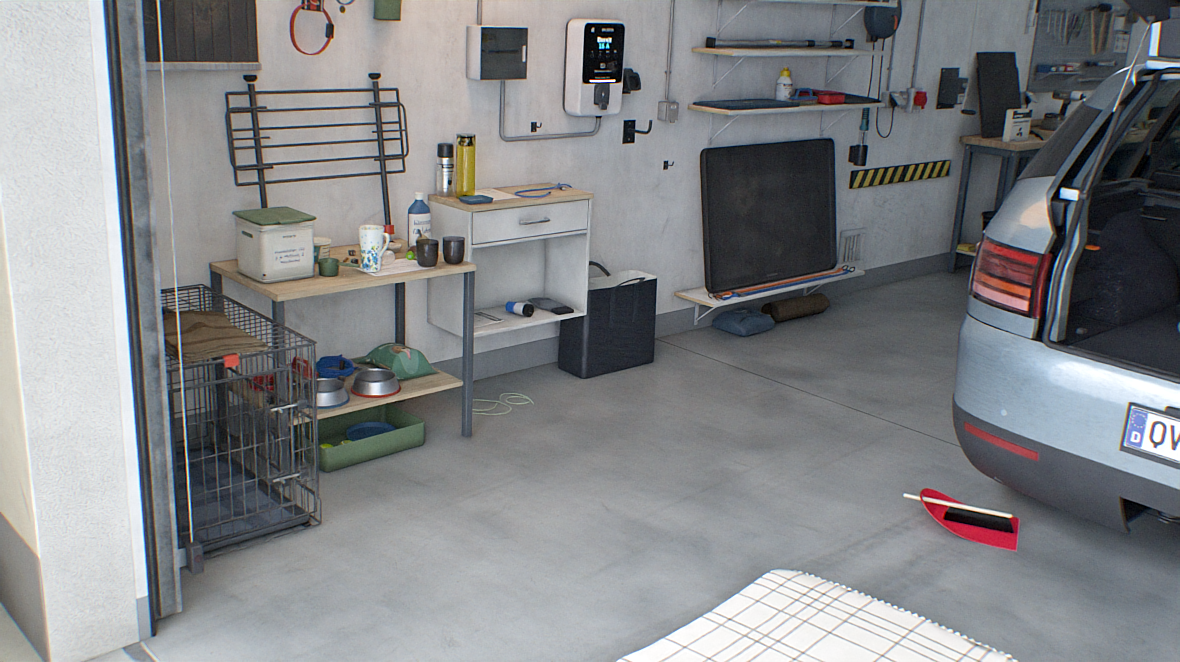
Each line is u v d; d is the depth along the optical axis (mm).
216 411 4030
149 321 2714
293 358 4084
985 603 3215
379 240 3803
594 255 5099
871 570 3370
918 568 3396
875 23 5913
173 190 3726
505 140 4574
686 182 5388
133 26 2520
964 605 3199
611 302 4864
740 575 3303
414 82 4242
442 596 3111
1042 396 3113
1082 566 3458
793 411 4634
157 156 3663
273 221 3589
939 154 6839
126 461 2692
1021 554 3515
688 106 5257
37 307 2467
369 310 4360
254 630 2905
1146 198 3501
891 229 6688
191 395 3950
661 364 5135
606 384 4840
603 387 4802
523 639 2926
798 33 5670
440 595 3115
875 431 4462
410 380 4128
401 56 4177
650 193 5242
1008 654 2802
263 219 3602
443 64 4309
